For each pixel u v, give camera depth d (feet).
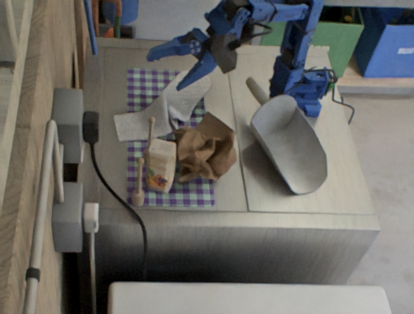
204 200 3.449
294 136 3.755
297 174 3.633
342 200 3.553
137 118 3.794
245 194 3.520
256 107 3.988
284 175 3.574
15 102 2.294
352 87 8.670
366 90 8.731
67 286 4.096
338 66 8.522
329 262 3.711
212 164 3.562
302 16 3.316
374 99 9.024
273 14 3.180
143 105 3.891
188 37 3.140
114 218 3.313
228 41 2.971
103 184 3.381
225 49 2.898
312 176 3.605
